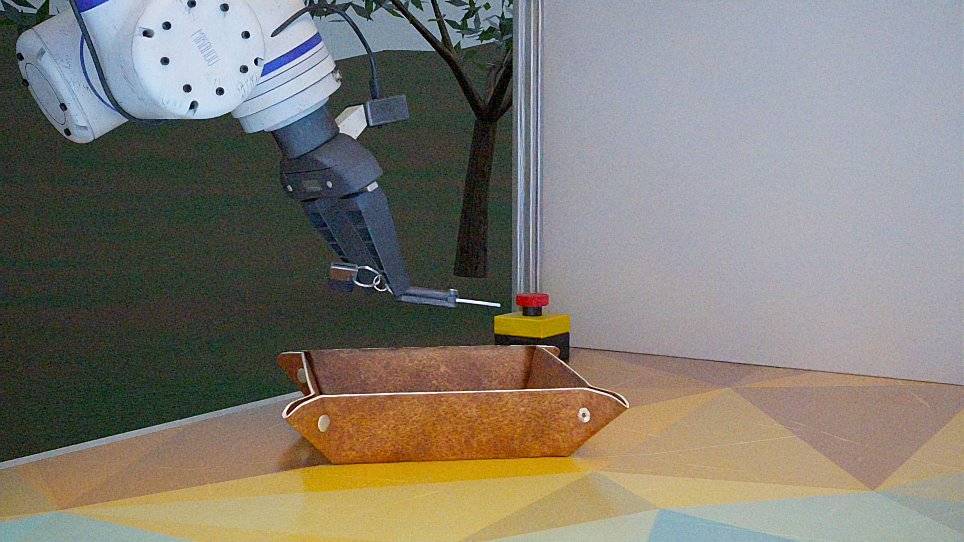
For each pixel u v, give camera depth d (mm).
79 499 1128
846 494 1147
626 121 1813
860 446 1314
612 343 1851
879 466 1239
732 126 1737
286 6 1223
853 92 1653
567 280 1878
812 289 1700
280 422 1414
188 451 1291
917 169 1622
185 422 1428
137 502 1120
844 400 1528
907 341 1645
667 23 1771
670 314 1803
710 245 1765
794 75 1689
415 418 1235
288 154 1274
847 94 1657
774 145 1710
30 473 1210
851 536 1031
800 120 1690
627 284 1832
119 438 1356
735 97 1731
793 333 1718
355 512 1092
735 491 1155
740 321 1753
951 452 1291
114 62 1048
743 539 1024
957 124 1594
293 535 1032
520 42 1853
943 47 1595
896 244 1642
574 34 1842
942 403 1513
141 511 1094
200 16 1028
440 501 1124
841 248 1677
